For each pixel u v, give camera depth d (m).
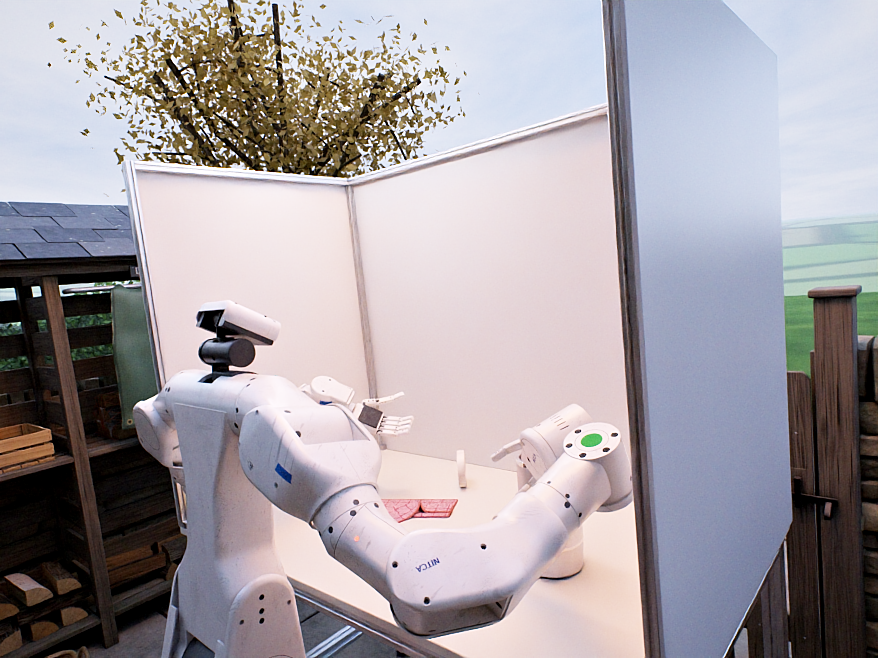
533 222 1.532
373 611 1.047
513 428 1.676
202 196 1.587
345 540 0.669
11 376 2.445
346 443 0.756
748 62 0.970
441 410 1.852
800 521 1.620
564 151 1.445
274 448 0.726
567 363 1.528
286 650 0.919
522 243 1.564
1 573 2.483
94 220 2.529
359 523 0.676
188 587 0.960
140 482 2.824
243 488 0.919
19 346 2.466
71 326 6.145
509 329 1.633
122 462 2.764
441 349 1.813
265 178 1.712
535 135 1.491
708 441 0.806
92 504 2.307
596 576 1.088
